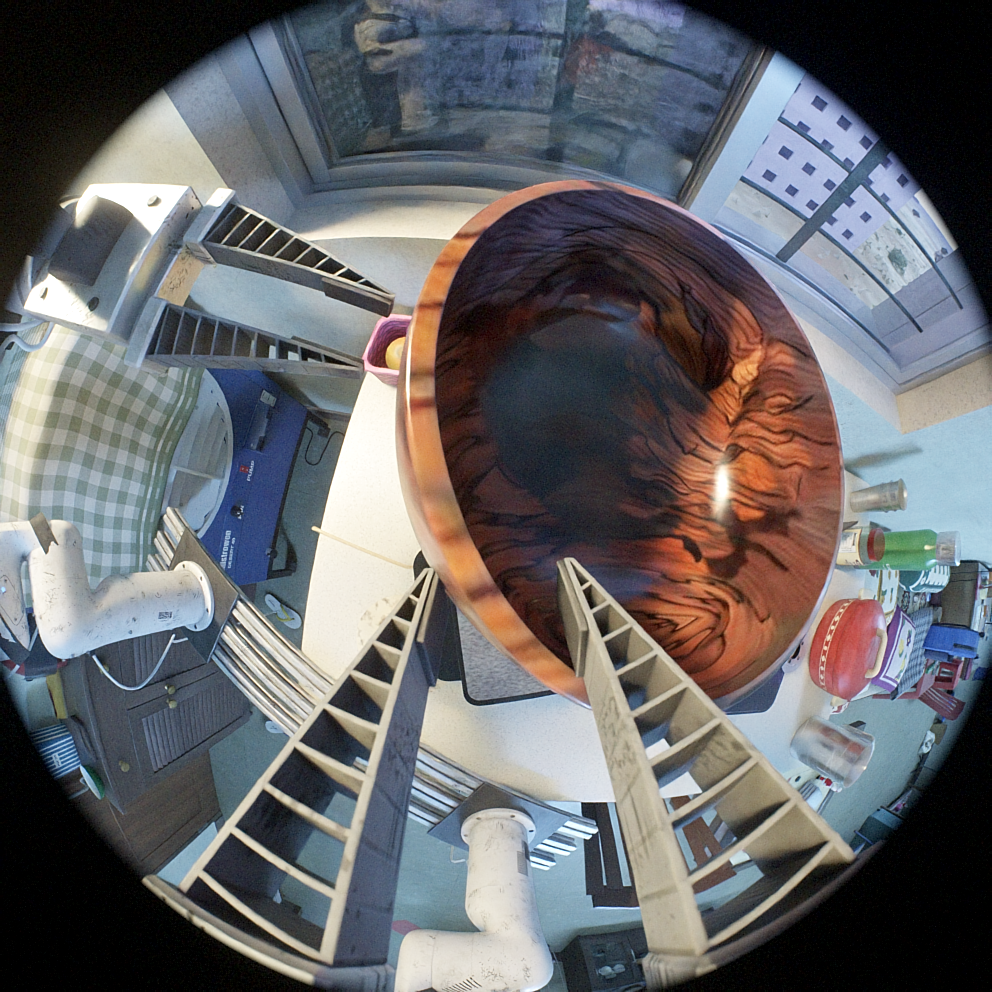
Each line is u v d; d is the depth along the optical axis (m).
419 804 0.404
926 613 0.689
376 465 0.491
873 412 0.317
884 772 0.910
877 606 0.354
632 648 0.066
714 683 0.099
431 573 0.096
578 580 0.093
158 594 0.313
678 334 0.194
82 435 0.262
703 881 0.346
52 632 0.120
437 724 0.440
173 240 0.071
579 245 0.141
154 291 0.076
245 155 0.196
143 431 0.407
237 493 0.761
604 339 0.209
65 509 0.240
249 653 0.418
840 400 0.346
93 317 0.055
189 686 0.707
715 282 0.141
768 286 0.117
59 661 0.251
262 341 0.106
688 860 0.964
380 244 0.340
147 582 0.303
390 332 0.488
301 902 0.850
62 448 0.222
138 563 0.425
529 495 0.204
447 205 0.334
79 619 0.162
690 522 0.211
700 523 0.208
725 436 0.204
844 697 0.338
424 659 0.071
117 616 0.226
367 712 0.061
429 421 0.073
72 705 0.268
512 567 0.184
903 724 0.987
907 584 0.654
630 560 0.207
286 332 0.602
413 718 0.059
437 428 0.073
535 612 0.171
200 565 0.429
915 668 0.647
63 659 0.131
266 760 1.060
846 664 0.342
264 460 0.857
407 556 0.474
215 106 0.104
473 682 0.306
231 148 0.170
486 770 0.429
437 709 0.444
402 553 0.475
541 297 0.181
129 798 0.284
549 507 0.207
